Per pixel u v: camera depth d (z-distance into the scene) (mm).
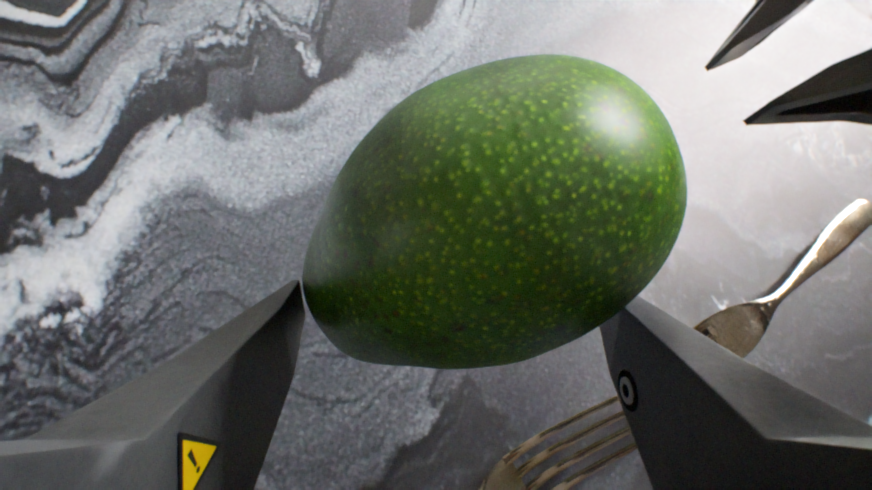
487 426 228
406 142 87
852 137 338
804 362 274
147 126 237
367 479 210
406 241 84
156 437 75
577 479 224
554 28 312
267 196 239
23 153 222
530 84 84
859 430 71
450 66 286
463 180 80
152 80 245
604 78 87
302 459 208
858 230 309
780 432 71
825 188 318
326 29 276
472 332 88
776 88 337
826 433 71
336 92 265
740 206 299
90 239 217
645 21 331
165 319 213
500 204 79
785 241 298
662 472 98
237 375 95
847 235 304
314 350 222
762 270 288
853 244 309
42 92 232
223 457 92
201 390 85
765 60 344
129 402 80
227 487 94
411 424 221
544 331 88
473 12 302
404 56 281
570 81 85
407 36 286
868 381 279
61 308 206
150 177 230
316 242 108
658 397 97
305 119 256
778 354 272
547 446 231
